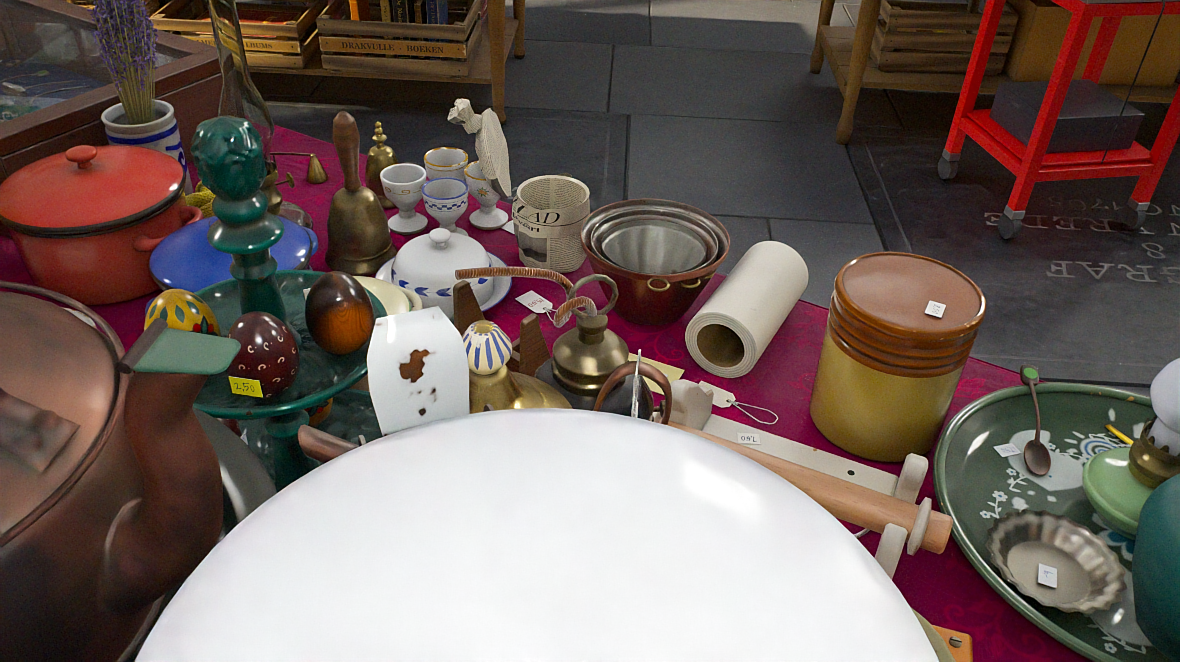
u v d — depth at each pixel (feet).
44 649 0.966
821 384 2.505
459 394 0.920
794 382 2.747
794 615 0.690
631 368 1.351
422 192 3.167
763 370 2.787
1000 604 2.131
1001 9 8.273
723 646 0.662
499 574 0.705
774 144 9.830
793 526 0.769
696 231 3.004
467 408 0.931
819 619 0.690
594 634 0.665
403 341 0.877
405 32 9.435
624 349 1.796
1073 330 7.299
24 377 1.011
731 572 0.717
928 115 10.573
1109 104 8.256
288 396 1.807
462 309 2.490
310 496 0.782
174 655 0.660
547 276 1.733
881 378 2.320
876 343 2.274
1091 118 8.031
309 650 0.651
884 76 9.788
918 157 9.687
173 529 0.963
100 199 2.788
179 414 0.893
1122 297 7.698
